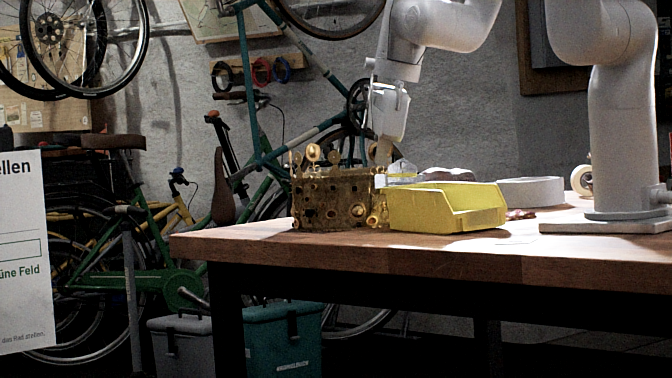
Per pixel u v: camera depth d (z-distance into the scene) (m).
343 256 2.123
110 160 7.228
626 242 1.905
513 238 2.043
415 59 2.284
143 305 5.866
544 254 1.842
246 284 2.382
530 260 1.848
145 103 7.528
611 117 2.047
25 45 6.606
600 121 2.059
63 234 6.790
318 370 5.188
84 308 6.632
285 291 2.306
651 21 2.058
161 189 7.576
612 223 2.010
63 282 5.810
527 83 5.644
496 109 5.701
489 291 1.970
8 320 2.898
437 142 6.002
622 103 2.040
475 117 5.798
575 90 5.837
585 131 5.932
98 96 6.846
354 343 6.031
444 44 2.231
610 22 1.994
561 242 1.956
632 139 2.044
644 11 2.055
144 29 7.026
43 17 7.063
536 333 5.745
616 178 2.052
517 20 5.638
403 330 6.120
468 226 2.145
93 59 7.281
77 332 6.846
